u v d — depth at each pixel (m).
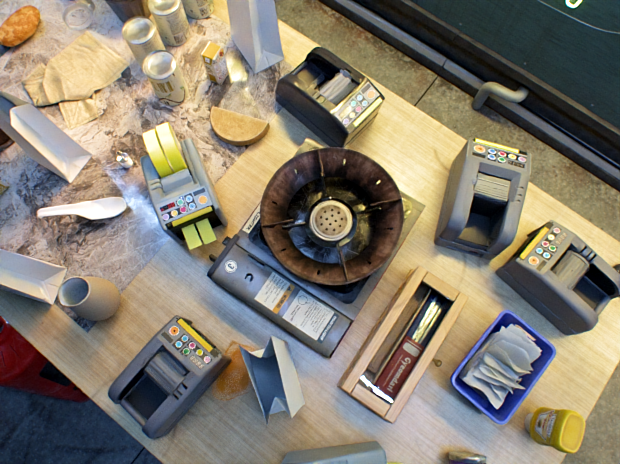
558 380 0.960
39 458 1.616
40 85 1.149
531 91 1.796
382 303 1.005
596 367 0.966
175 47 1.180
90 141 1.112
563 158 1.905
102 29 1.198
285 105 1.110
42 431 1.640
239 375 0.968
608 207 1.847
